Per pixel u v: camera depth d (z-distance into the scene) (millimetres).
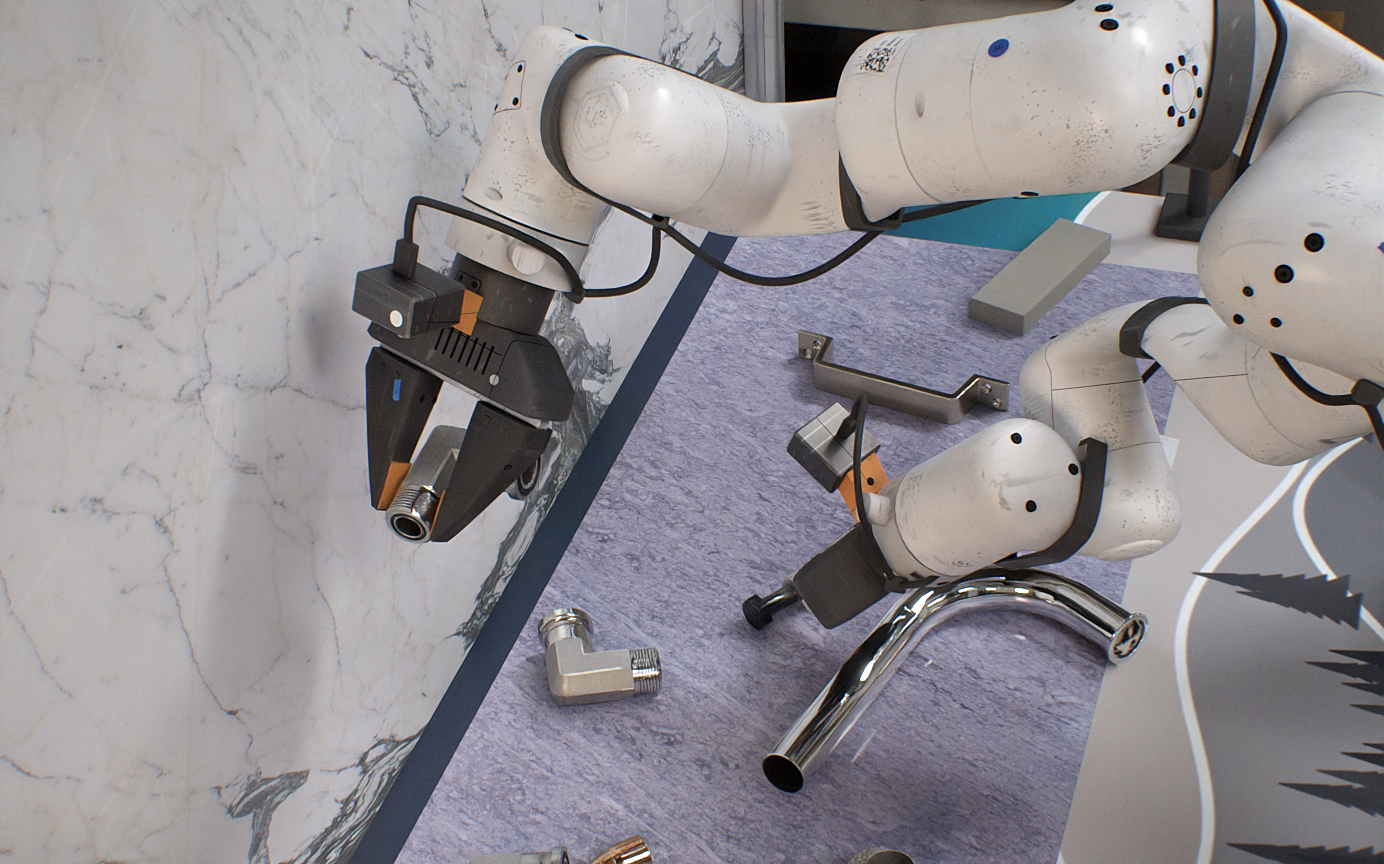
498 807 1523
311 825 1425
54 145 1038
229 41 1180
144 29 1098
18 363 1036
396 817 1521
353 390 1390
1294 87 1117
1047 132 1068
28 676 1083
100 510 1124
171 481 1189
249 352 1252
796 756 1505
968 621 1652
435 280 1257
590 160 1218
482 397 1315
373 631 1475
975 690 1595
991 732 1562
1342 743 1543
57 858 1133
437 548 1560
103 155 1079
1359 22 3941
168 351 1166
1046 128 1067
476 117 1515
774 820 1505
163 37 1116
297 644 1366
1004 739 1556
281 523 1321
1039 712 1576
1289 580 1676
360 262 1373
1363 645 1618
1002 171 1096
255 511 1287
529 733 1578
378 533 1459
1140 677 1601
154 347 1152
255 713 1325
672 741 1566
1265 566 1690
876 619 1658
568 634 1605
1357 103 1086
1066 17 1077
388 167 1392
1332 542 1708
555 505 1777
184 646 1229
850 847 1483
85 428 1100
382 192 1389
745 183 1255
